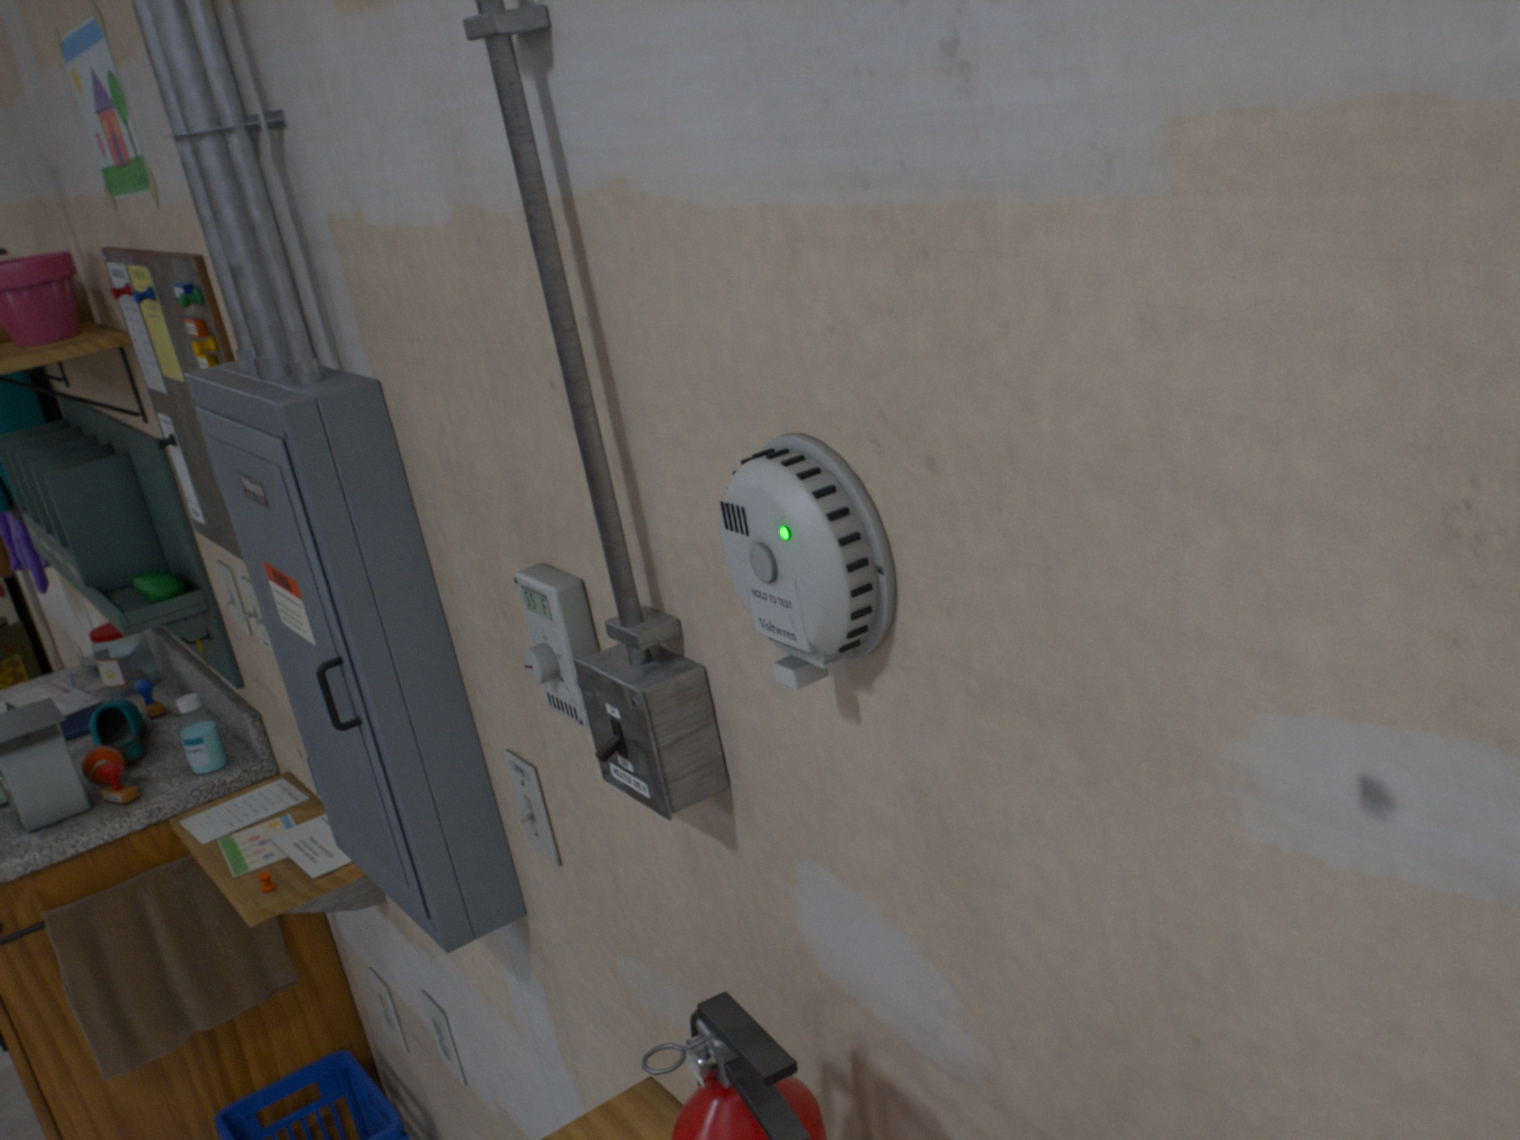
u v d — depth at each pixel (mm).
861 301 816
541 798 1521
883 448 846
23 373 3098
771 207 853
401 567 1539
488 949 1902
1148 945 808
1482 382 539
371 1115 2727
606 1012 1604
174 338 2076
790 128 814
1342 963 696
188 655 2904
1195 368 644
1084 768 800
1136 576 717
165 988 2497
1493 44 494
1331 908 689
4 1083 3406
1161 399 665
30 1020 2449
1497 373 533
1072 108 649
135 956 2452
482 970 1962
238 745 2672
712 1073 1023
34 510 2939
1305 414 606
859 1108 1174
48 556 2936
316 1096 2779
